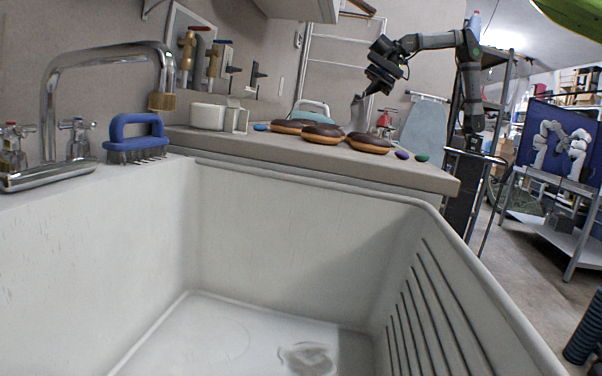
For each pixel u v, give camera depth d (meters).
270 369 0.443
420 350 0.344
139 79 0.535
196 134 0.567
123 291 0.394
